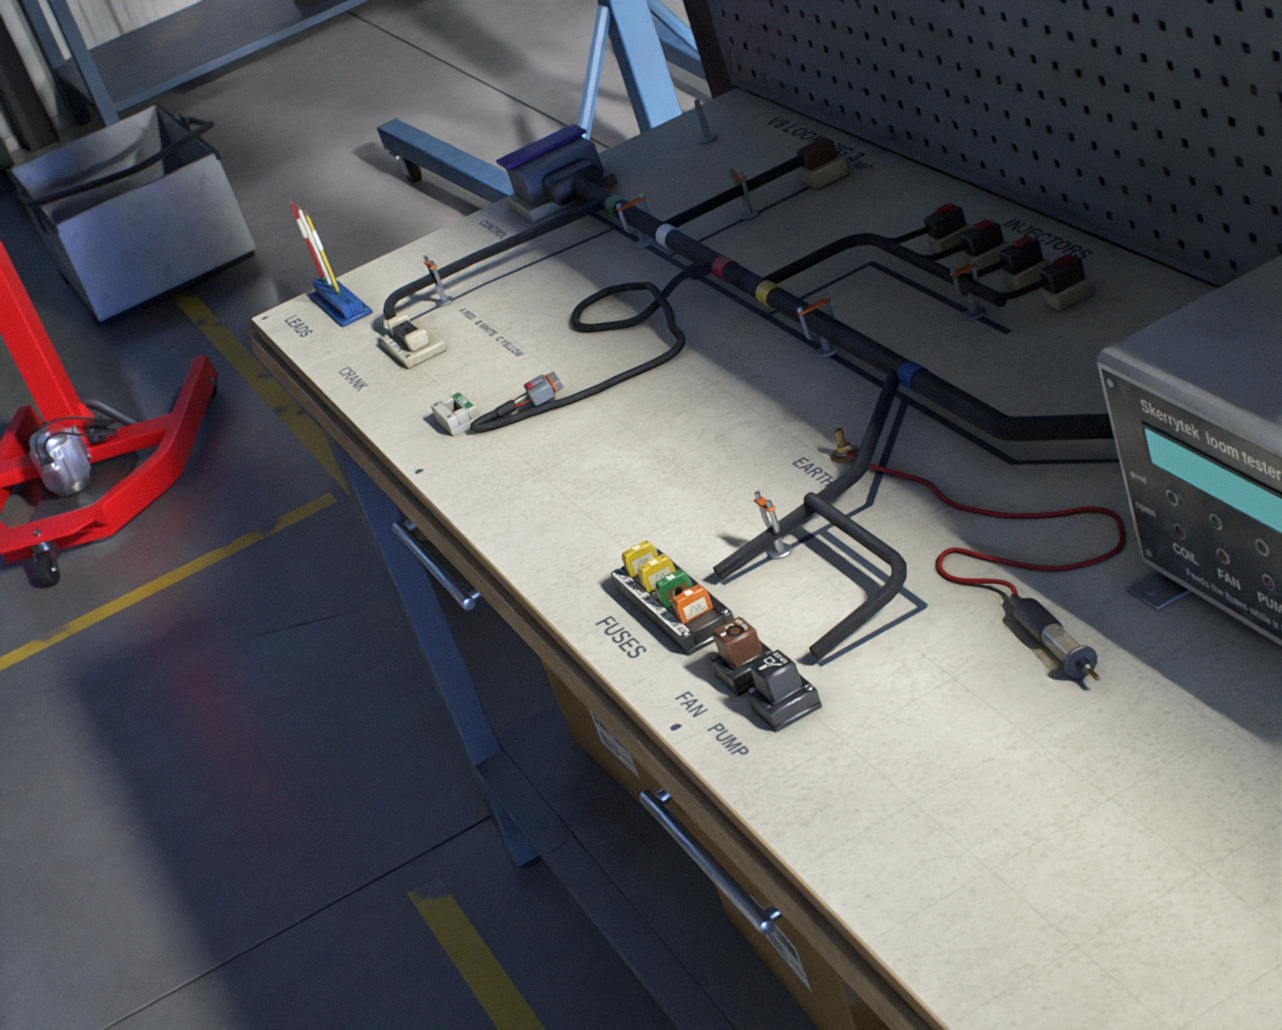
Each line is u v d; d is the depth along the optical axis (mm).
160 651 3982
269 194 5889
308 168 5972
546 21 6436
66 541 4398
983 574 1788
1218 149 1961
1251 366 1543
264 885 3290
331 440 2778
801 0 2592
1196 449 1553
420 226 5361
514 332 2455
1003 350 2089
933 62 2369
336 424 2441
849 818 1582
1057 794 1537
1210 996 1341
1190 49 1927
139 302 5377
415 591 2898
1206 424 1524
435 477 2219
